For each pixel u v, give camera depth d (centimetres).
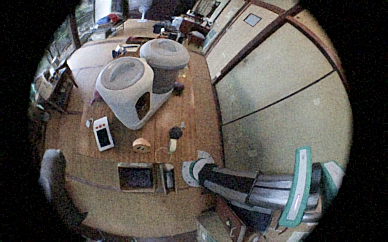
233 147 115.3
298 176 14.3
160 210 75.8
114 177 68.8
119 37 115.0
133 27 140.7
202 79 162.3
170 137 40.1
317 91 21.2
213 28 150.5
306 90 32.2
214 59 160.7
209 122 139.3
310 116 31.0
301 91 37.4
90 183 49.6
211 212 95.4
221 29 128.2
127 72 15.4
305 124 35.8
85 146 22.2
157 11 151.6
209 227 62.5
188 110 47.7
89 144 23.5
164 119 41.3
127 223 50.1
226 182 69.5
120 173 62.1
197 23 146.1
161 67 21.4
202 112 139.4
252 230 36.8
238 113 115.7
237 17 79.9
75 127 56.9
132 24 143.6
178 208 84.6
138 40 48.1
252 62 87.9
